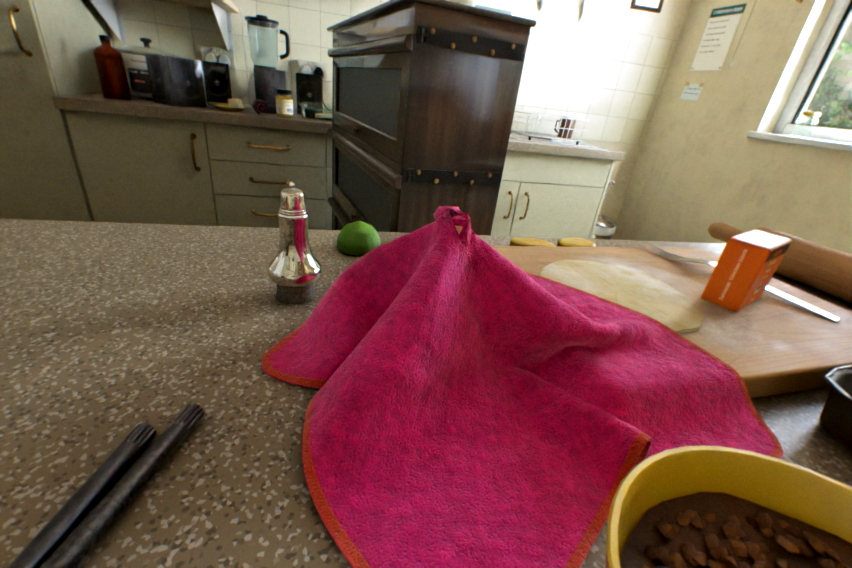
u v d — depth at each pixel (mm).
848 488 151
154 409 220
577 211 2187
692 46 2352
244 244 437
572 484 204
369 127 1118
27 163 1543
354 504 180
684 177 2411
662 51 2453
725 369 274
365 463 192
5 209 1597
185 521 168
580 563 169
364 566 159
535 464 213
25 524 160
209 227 471
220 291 341
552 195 2107
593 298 345
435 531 174
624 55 2413
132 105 1499
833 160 1709
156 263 374
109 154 1588
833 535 153
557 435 230
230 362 262
